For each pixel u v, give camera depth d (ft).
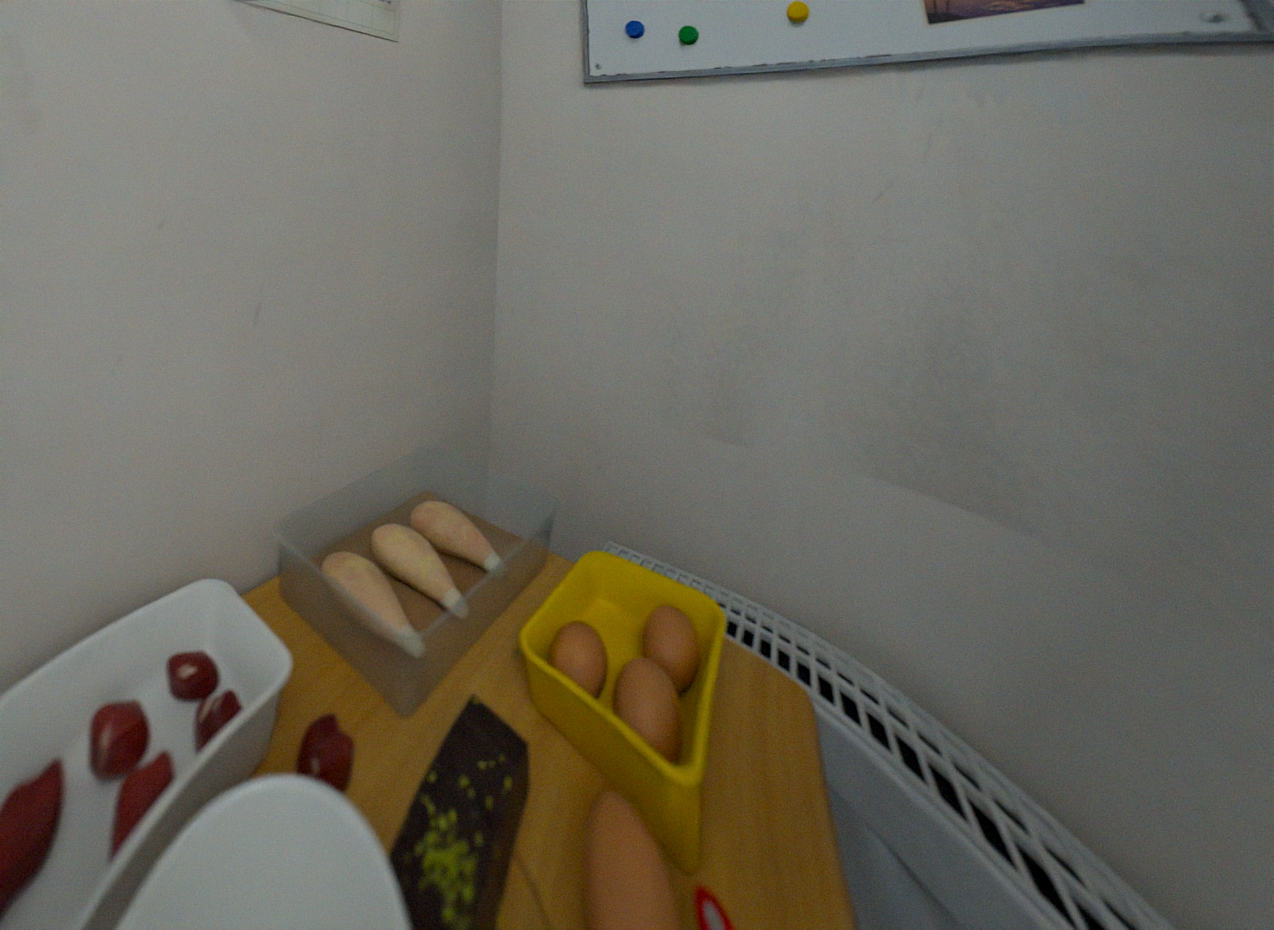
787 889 0.816
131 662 0.984
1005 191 1.381
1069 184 1.281
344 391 1.764
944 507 1.284
